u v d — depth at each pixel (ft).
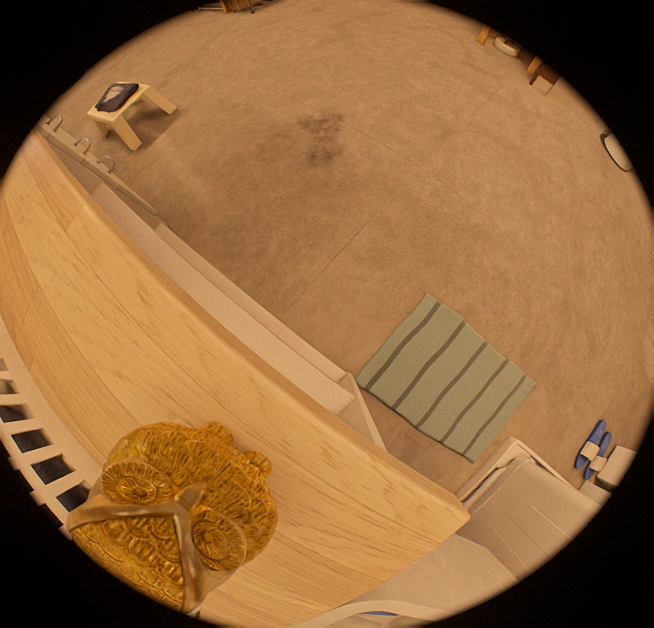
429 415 3.056
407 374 3.115
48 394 0.434
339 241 3.277
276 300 3.253
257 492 0.305
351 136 3.388
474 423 3.031
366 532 0.392
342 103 3.445
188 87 3.623
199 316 0.449
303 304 3.238
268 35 3.694
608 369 2.979
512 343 3.103
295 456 0.409
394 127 3.381
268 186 3.369
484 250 3.204
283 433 0.412
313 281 3.258
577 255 3.140
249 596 0.382
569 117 3.332
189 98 3.590
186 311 0.436
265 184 3.373
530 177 3.256
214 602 0.381
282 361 1.833
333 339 3.196
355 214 3.296
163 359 0.428
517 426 3.012
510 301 3.143
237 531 0.232
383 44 3.565
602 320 3.046
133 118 3.626
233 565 0.194
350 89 3.467
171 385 0.424
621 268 3.081
